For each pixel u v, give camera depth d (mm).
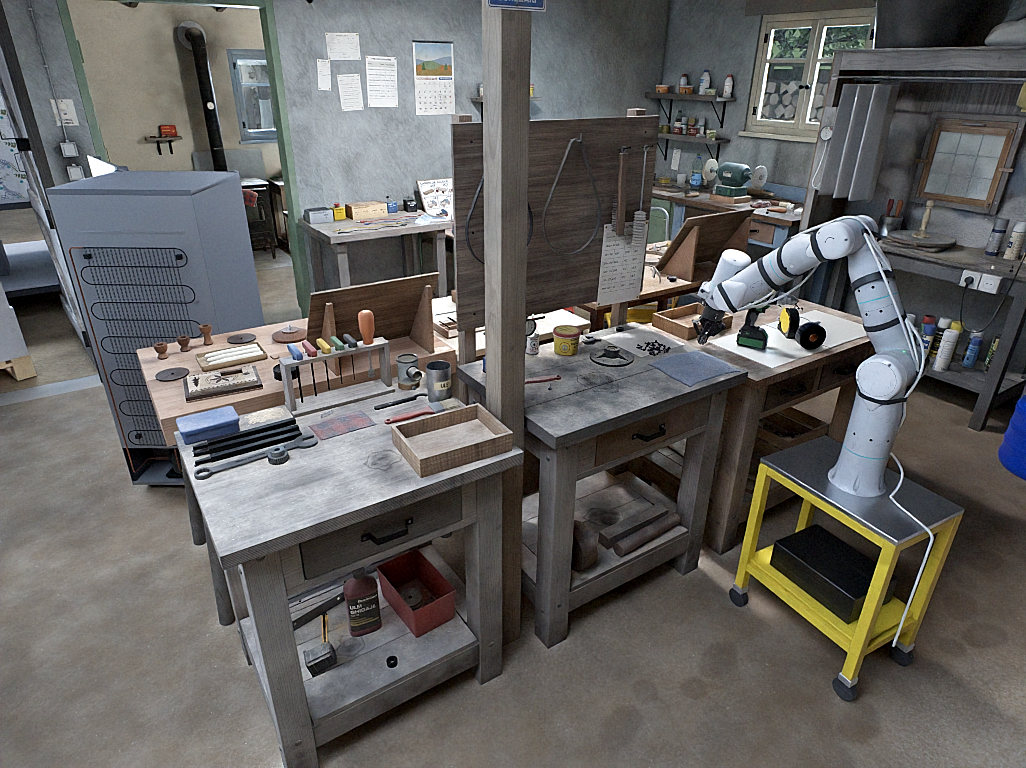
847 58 3577
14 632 2201
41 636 2186
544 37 4713
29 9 3150
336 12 3903
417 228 4015
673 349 2288
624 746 1845
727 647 2165
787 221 4066
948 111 3608
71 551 2571
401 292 2166
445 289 4324
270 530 1391
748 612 2306
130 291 2529
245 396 1958
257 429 1748
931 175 3732
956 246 3682
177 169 6260
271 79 3922
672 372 2110
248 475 1578
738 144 4984
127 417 2775
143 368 2135
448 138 4593
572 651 2146
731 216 2883
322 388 2067
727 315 2615
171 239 2440
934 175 3719
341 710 1732
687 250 2815
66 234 2432
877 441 1829
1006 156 3407
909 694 2007
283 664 1559
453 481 1589
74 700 1966
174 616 2270
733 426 2359
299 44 3857
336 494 1510
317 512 1449
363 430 1779
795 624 2258
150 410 2760
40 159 3391
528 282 2147
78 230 2424
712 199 4665
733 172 4493
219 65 6134
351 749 1831
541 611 2116
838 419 2815
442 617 1968
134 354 2646
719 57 4946
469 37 4407
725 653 2143
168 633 2202
